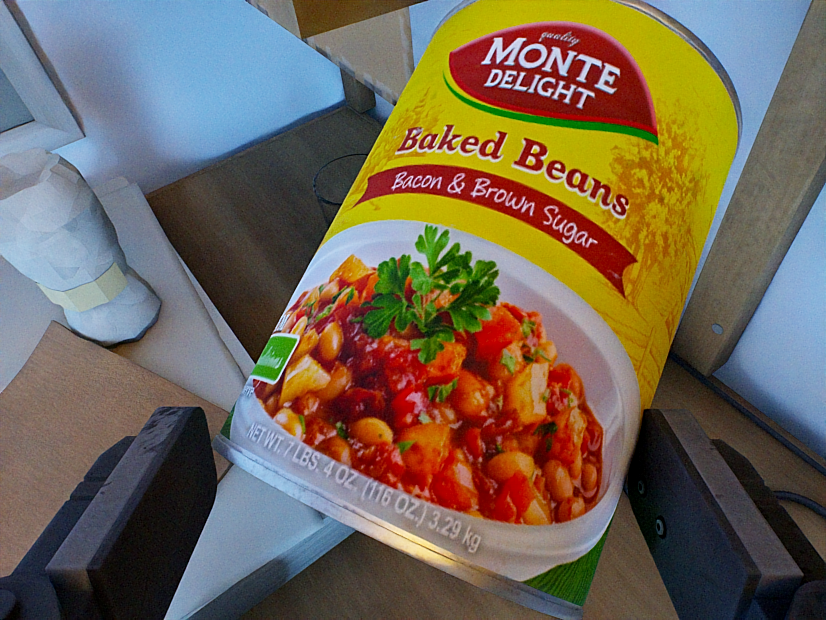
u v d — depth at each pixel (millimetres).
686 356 507
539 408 87
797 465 446
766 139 350
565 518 89
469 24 115
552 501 87
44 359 493
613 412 95
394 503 81
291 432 89
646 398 104
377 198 105
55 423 466
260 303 604
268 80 770
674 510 91
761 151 357
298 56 774
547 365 89
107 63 650
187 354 505
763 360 477
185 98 722
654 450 99
